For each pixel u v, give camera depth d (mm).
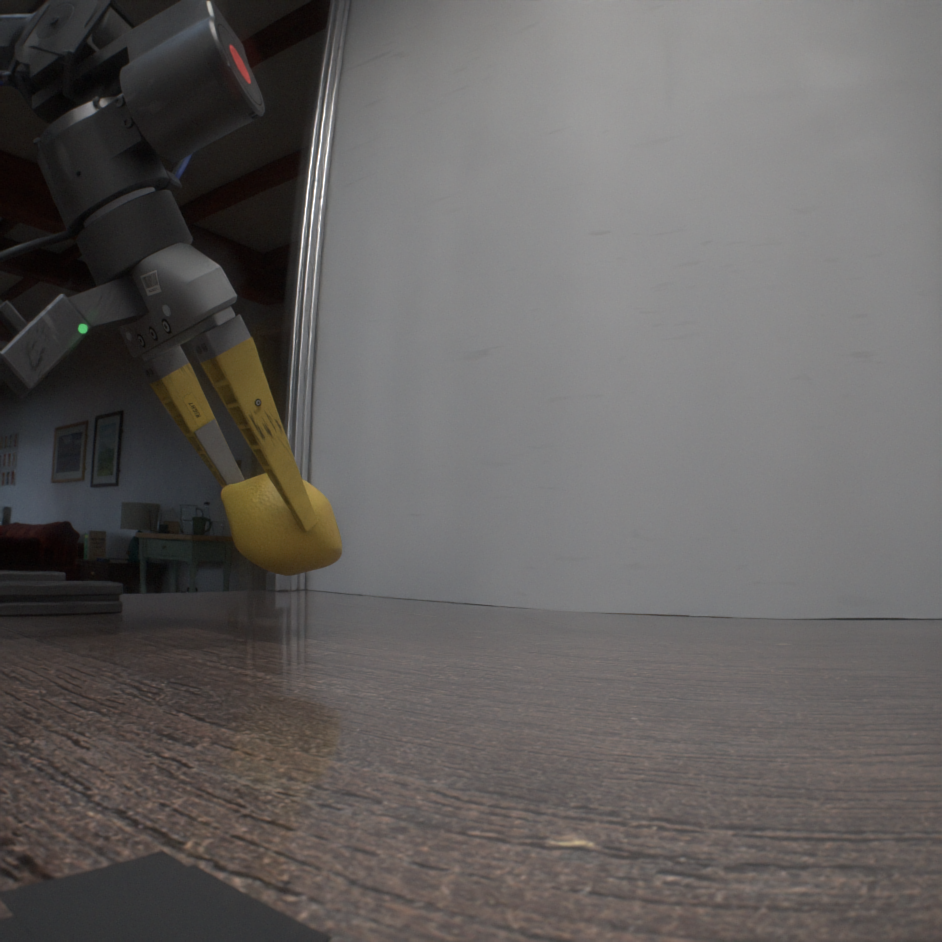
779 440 467
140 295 306
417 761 163
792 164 474
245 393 308
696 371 512
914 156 415
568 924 84
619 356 544
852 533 441
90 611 395
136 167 283
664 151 537
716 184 506
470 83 659
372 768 156
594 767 158
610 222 556
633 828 119
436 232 664
